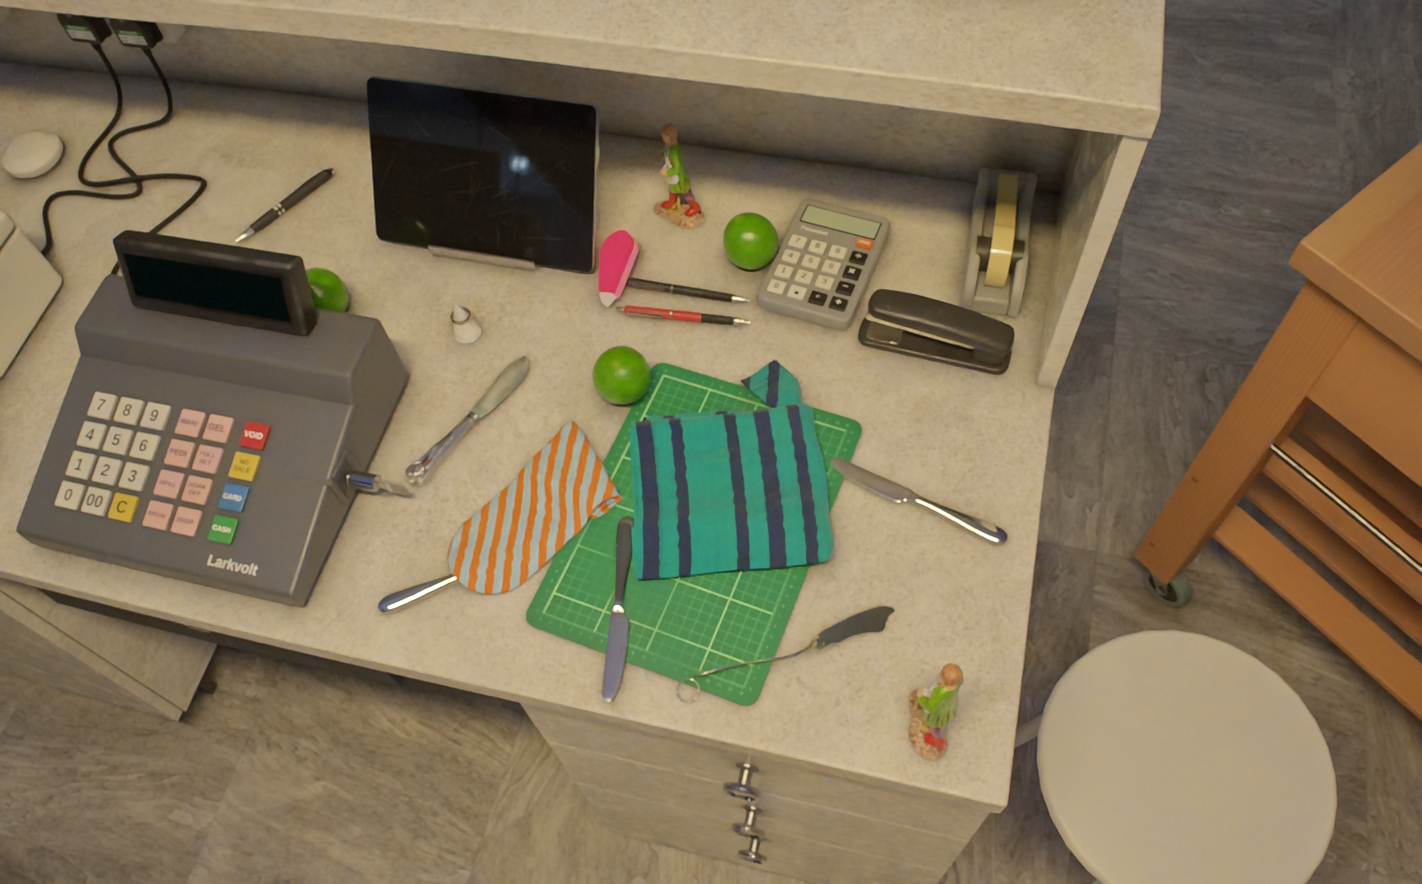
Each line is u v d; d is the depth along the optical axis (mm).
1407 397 1097
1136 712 1209
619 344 1125
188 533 992
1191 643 1241
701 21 826
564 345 1129
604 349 1123
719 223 1198
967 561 983
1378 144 2203
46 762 1723
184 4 889
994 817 1600
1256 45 2364
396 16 852
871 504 1017
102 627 1448
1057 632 1733
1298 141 2217
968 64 786
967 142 1161
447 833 1635
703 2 836
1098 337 2005
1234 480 1392
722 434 1047
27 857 1649
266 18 883
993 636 947
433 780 1676
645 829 1449
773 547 981
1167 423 1908
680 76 834
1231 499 1435
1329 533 1597
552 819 1636
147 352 1040
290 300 992
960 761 896
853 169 1225
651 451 1046
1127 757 1185
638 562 988
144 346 1037
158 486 1009
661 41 817
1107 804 1161
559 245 1156
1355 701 1649
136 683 1542
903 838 1121
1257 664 1224
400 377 1092
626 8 838
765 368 1097
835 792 1024
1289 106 2268
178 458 1014
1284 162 2191
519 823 1636
